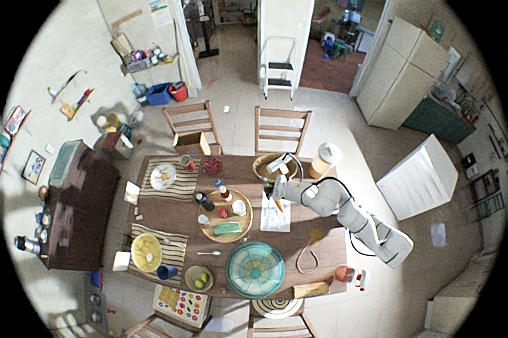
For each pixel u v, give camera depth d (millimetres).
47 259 494
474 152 1455
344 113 2265
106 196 1475
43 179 736
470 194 1482
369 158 1889
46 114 685
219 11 4284
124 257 679
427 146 985
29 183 537
